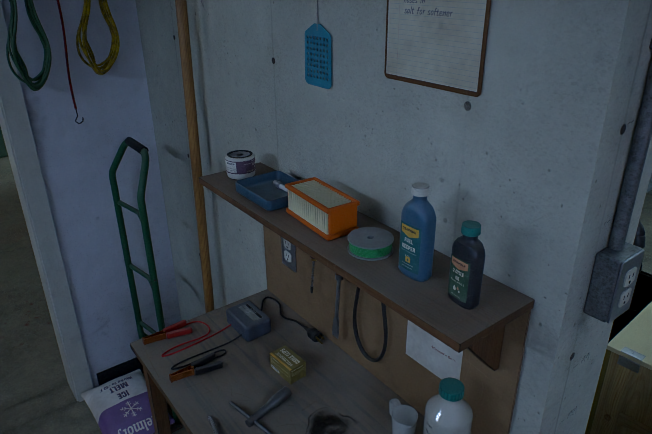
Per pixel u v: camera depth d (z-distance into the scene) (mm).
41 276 2205
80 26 1863
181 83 1854
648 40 746
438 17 915
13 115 1859
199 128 1832
